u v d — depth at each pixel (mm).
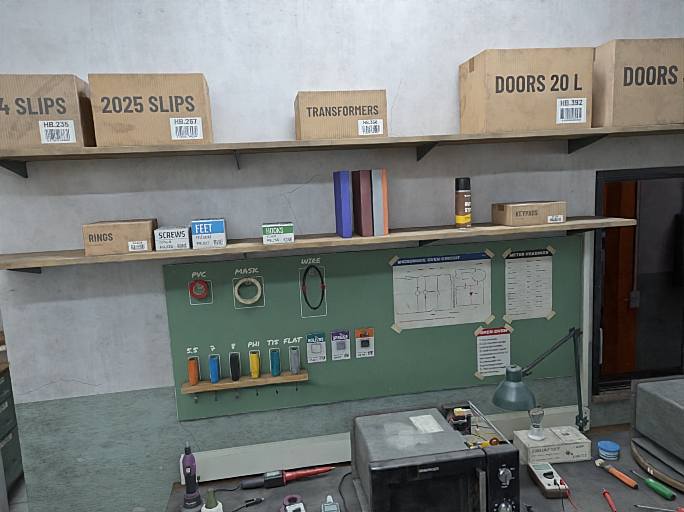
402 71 1994
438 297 2127
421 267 2097
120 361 1973
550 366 2255
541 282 2192
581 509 1783
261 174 1962
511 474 1647
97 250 1665
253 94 1918
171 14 1838
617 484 1914
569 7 2066
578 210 2193
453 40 2010
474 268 2135
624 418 2368
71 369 1948
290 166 1975
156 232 1693
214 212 1953
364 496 1879
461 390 2220
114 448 2015
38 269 1860
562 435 2104
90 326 1938
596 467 2025
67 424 1974
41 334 1914
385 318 2104
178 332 1977
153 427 2028
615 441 2209
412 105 2018
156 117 1628
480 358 2195
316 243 1749
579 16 2077
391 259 2074
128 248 1684
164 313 1975
